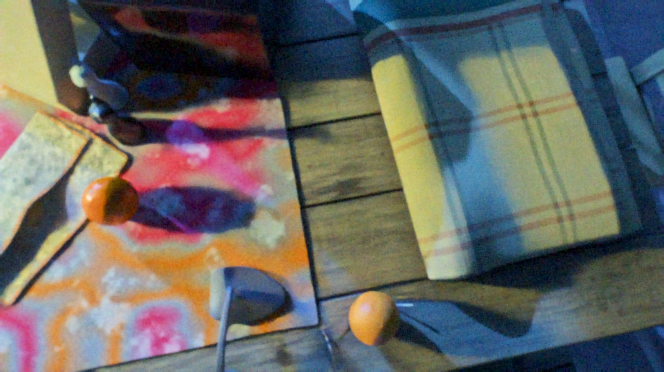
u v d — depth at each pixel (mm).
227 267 631
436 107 654
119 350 619
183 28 568
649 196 692
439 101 659
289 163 685
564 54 682
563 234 638
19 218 627
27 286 635
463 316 645
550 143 656
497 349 636
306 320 635
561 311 650
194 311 634
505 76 684
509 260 634
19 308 628
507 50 691
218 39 589
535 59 681
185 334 627
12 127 687
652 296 658
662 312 654
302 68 725
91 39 720
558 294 656
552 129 658
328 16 746
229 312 597
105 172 670
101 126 690
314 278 651
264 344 630
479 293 653
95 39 657
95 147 676
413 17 684
